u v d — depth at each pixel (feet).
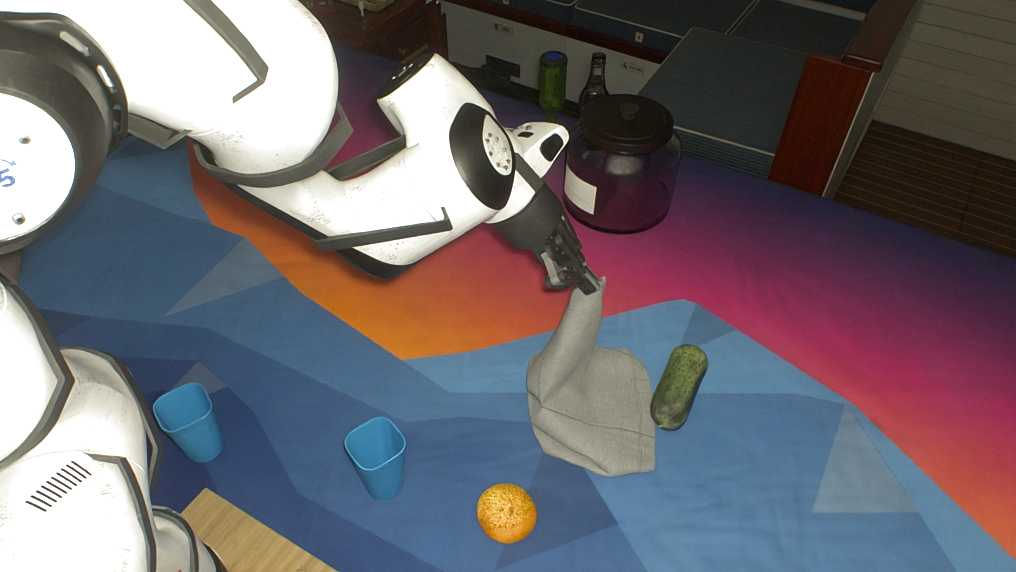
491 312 3.758
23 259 4.016
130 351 3.570
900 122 10.114
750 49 7.962
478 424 3.287
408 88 2.147
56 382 1.496
